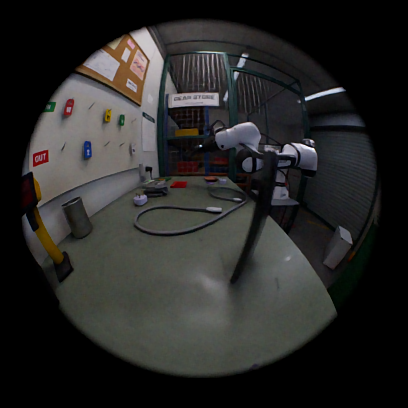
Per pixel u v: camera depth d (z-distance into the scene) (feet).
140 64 0.709
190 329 0.177
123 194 1.513
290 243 0.536
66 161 0.409
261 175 0.195
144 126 1.871
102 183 1.030
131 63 0.510
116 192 1.334
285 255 0.457
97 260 0.376
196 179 2.452
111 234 0.624
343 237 1.272
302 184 3.137
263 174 0.191
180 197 1.375
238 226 0.786
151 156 2.483
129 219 0.848
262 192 0.203
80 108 0.318
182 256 0.531
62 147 0.311
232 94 2.072
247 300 0.277
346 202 2.297
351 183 1.788
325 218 4.225
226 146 1.296
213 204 1.172
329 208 3.911
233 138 1.182
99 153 0.867
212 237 0.682
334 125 1.793
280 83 1.559
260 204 0.213
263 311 0.208
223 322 0.201
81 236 0.482
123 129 1.214
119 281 0.315
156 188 1.377
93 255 0.395
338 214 2.986
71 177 0.510
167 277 0.400
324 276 1.374
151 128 2.212
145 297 0.281
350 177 1.822
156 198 1.344
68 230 0.463
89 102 0.389
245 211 1.008
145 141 2.054
